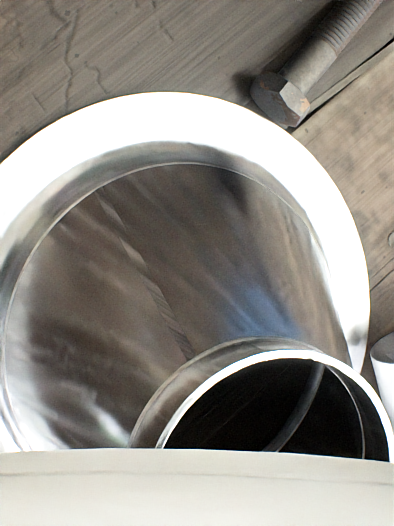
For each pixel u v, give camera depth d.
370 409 0.338
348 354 0.368
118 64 0.399
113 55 0.398
